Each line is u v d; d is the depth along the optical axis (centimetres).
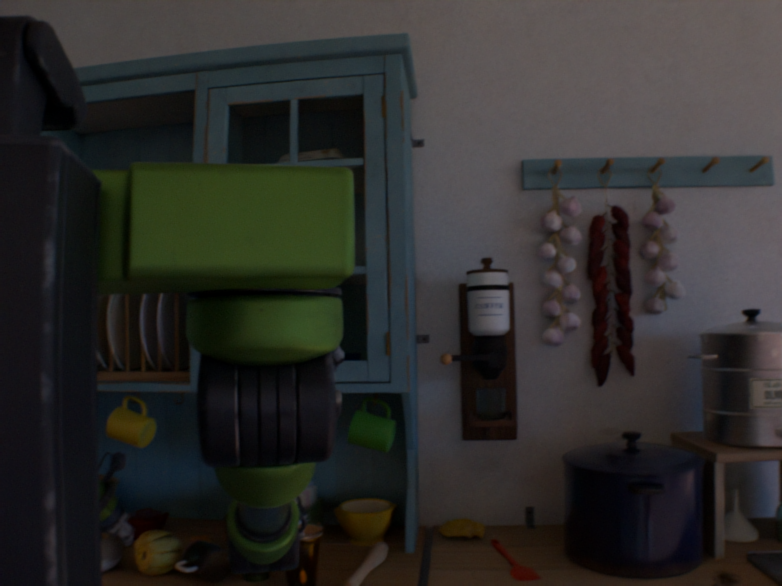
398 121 126.5
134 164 37.9
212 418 47.2
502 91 153.2
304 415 48.9
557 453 145.3
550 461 145.3
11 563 27.1
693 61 147.9
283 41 161.1
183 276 38.3
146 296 135.2
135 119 155.6
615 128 149.1
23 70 44.8
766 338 115.1
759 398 114.9
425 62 156.1
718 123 146.1
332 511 148.3
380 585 109.8
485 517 146.1
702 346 128.7
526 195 150.6
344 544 133.7
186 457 153.6
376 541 132.9
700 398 142.1
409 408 129.9
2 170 28.4
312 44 127.4
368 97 127.6
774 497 138.1
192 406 154.3
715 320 143.0
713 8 148.2
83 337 34.0
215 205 38.6
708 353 125.4
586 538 113.3
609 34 151.0
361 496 147.7
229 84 131.7
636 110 148.8
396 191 125.4
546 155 150.7
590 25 151.7
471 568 117.1
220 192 38.8
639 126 148.5
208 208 38.5
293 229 39.6
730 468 140.0
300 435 49.2
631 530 107.3
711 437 123.8
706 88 147.1
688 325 143.7
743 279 142.8
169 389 128.2
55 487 28.3
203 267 38.2
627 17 150.7
